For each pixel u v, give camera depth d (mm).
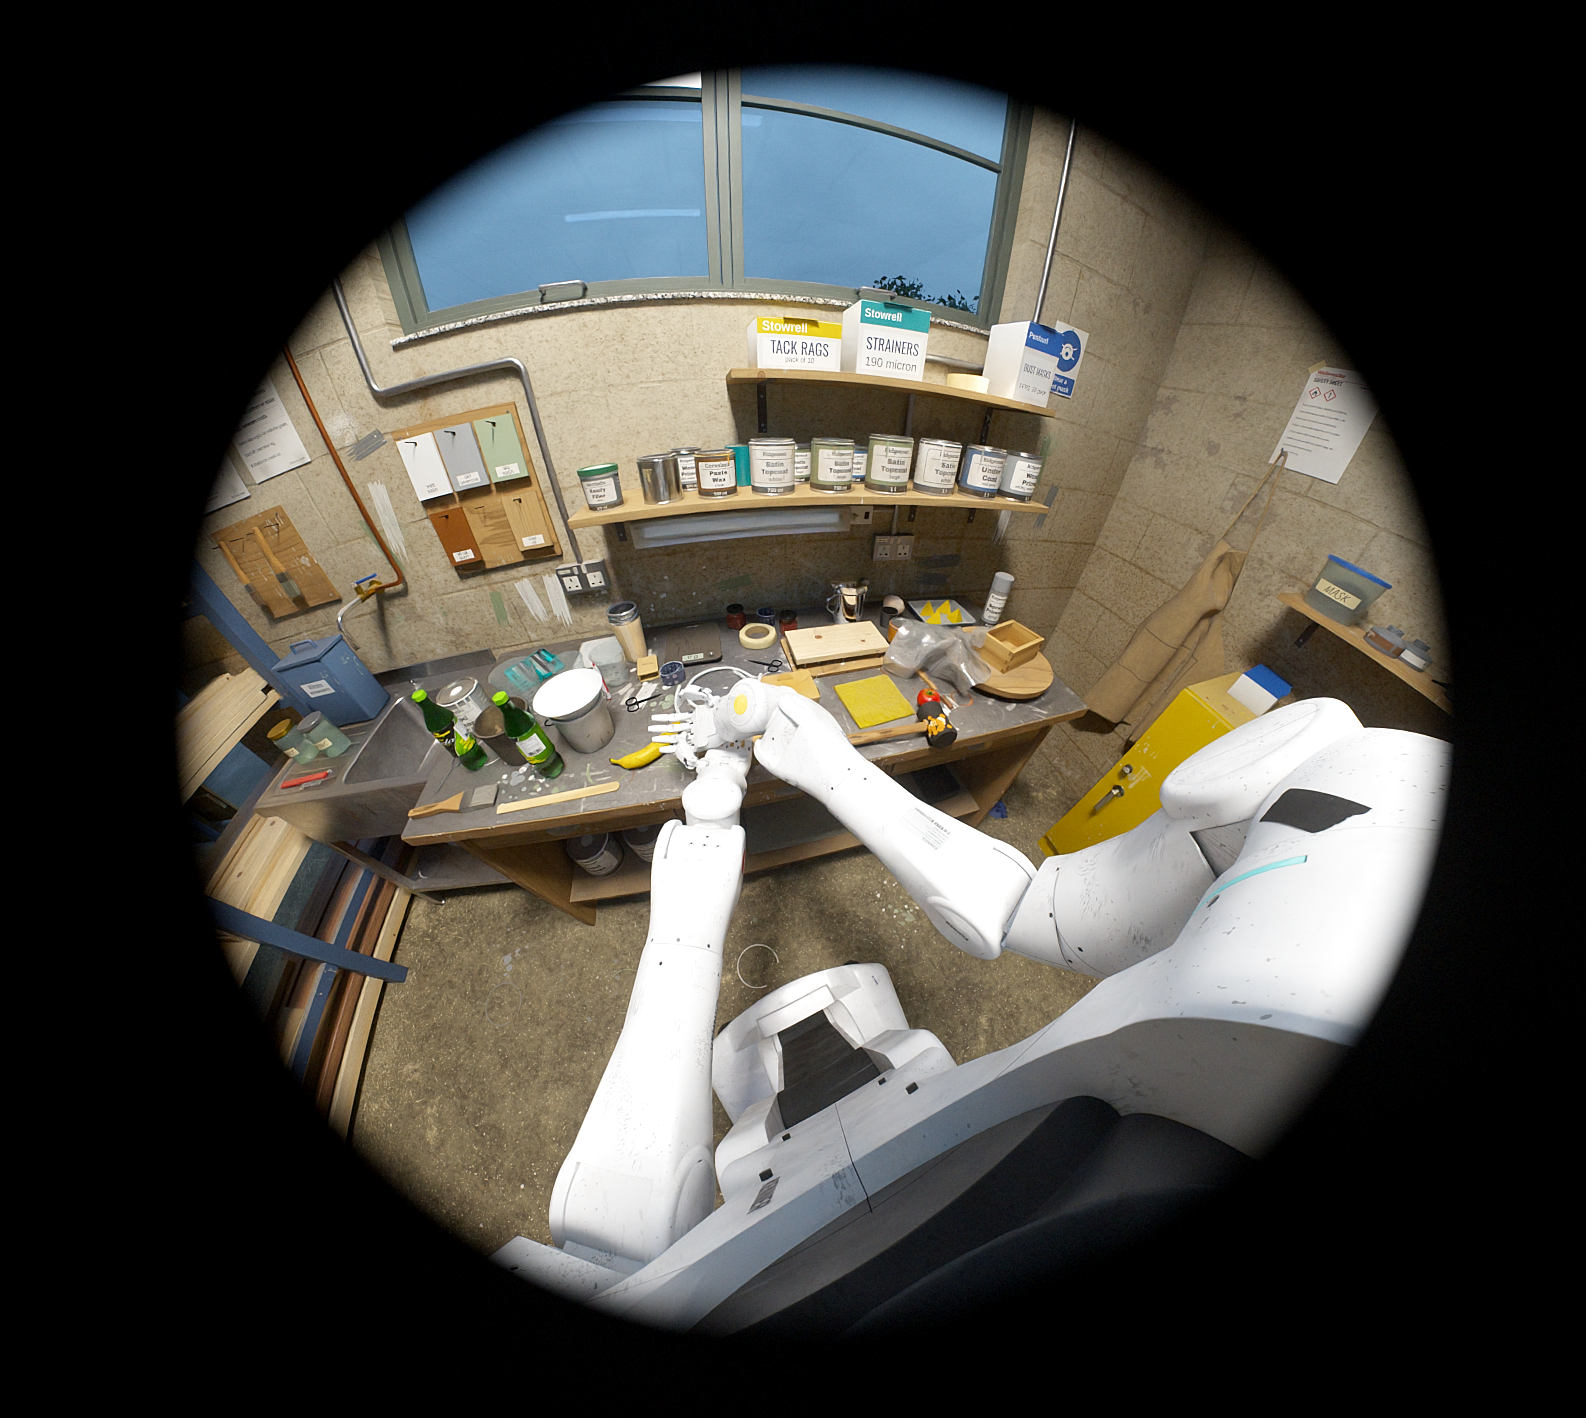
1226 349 662
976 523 1178
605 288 551
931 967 1153
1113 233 563
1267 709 711
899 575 1258
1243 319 581
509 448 659
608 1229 117
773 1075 519
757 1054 705
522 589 918
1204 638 985
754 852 1251
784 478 715
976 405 890
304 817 621
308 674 651
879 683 949
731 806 421
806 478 843
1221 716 734
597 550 921
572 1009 977
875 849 364
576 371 619
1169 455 962
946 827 341
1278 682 742
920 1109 92
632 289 569
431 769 706
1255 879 56
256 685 647
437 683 946
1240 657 895
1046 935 211
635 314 577
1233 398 703
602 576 944
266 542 519
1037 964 1136
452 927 1096
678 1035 226
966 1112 78
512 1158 624
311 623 712
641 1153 154
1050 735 1844
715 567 1064
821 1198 68
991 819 1611
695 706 856
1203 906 68
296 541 565
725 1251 51
